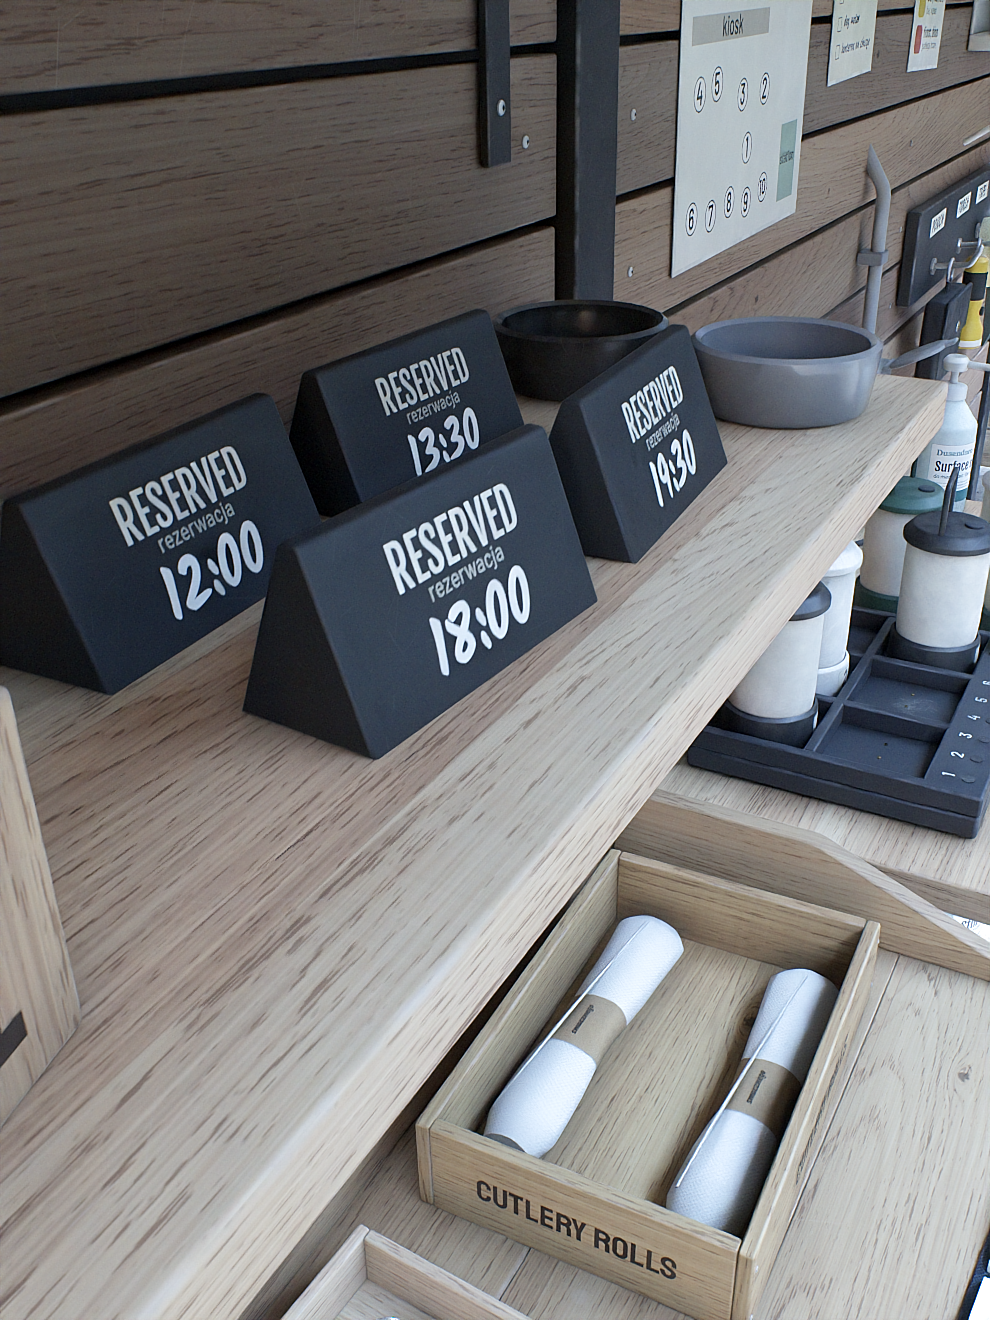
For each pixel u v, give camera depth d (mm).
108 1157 246
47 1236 230
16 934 248
